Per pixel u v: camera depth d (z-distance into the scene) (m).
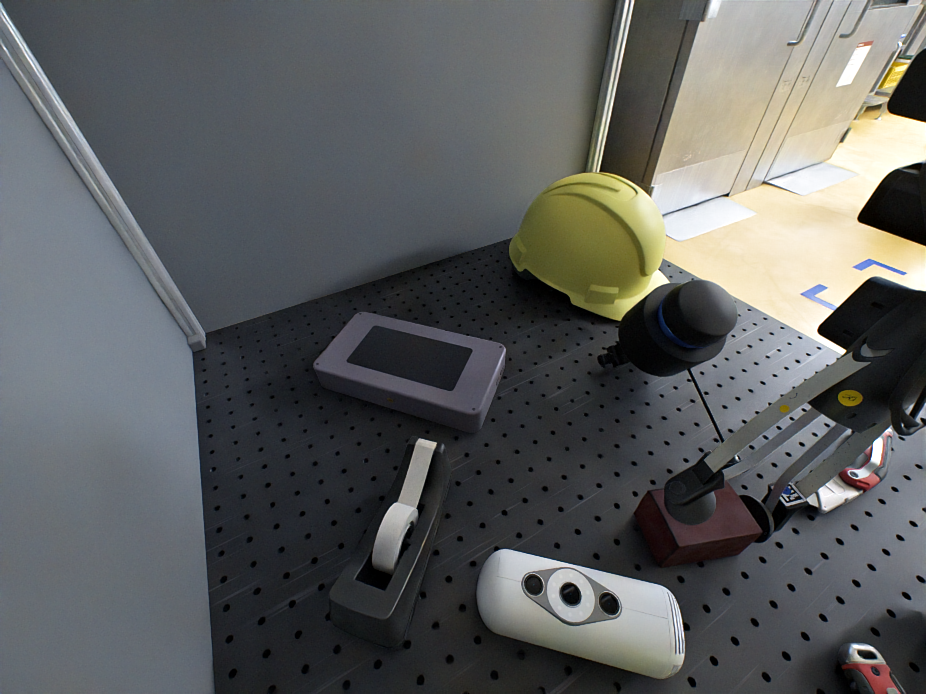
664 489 0.329
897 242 2.116
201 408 0.510
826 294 1.802
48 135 0.394
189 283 0.567
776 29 1.928
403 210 0.663
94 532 0.242
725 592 0.347
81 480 0.249
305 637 0.327
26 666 0.170
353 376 0.490
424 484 0.382
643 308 0.440
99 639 0.214
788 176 2.779
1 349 0.226
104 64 0.405
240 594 0.352
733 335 0.582
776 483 0.337
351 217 0.627
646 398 0.499
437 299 0.668
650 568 0.357
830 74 2.350
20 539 0.191
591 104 0.722
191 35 0.423
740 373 0.525
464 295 0.674
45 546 0.203
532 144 0.711
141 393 0.375
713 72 1.895
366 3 0.480
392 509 0.343
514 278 0.708
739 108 2.138
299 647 0.322
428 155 0.629
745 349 0.558
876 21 2.264
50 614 0.191
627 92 2.089
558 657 0.312
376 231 0.662
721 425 0.466
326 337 0.605
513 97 0.641
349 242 0.650
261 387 0.533
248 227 0.562
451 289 0.689
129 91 0.425
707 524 0.334
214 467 0.447
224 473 0.440
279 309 0.659
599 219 0.561
